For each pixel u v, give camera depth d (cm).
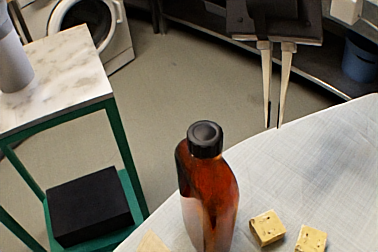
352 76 155.8
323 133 53.4
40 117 64.7
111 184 123.9
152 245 46.7
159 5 200.3
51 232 128.4
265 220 44.7
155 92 192.6
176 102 186.5
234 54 204.5
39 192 131.9
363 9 104.5
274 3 29.7
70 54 74.9
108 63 196.8
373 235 43.5
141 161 168.1
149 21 236.5
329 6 118.1
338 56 167.9
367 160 49.8
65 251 123.7
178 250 46.1
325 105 175.1
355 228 44.4
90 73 69.8
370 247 42.7
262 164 51.5
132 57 208.2
